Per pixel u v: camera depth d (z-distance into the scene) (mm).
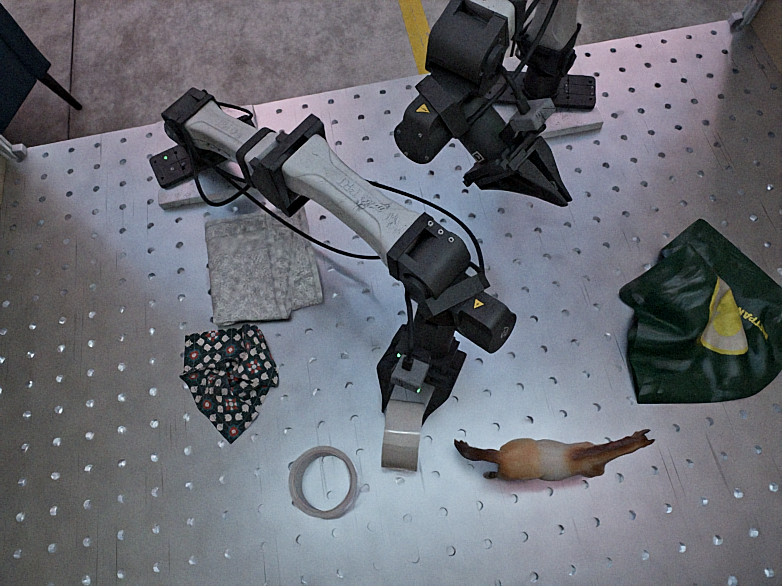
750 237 897
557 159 976
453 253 623
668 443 784
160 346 886
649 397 799
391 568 745
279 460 807
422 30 2062
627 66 1046
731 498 752
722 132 977
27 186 1022
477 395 826
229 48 2086
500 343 673
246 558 760
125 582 757
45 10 2229
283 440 818
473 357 849
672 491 760
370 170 990
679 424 793
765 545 728
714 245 884
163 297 919
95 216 988
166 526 782
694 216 918
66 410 855
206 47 2095
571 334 853
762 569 717
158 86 2035
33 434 843
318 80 2000
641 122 995
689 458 775
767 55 1037
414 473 789
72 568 768
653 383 801
